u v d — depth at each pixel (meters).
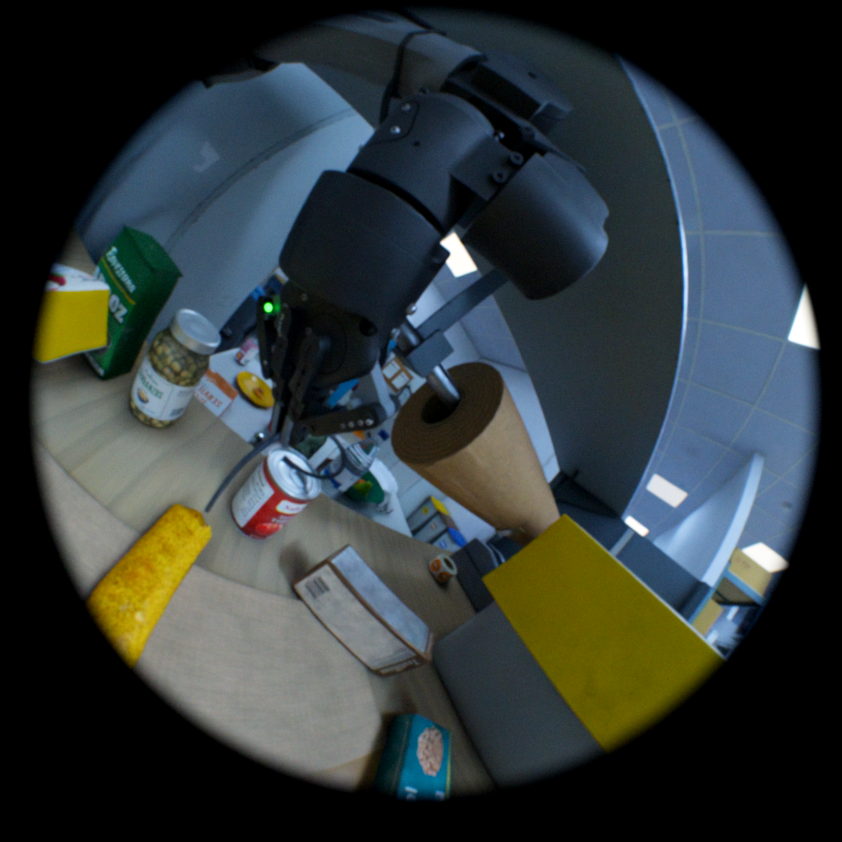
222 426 0.248
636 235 0.092
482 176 0.051
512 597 0.174
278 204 0.294
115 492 0.058
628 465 0.295
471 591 0.444
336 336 0.093
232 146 0.119
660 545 1.746
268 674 0.063
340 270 0.061
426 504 2.414
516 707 0.086
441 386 0.194
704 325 0.631
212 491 0.168
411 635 0.146
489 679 0.132
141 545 0.053
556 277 0.073
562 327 0.255
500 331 3.157
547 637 0.119
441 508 2.321
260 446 0.126
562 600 0.146
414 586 0.342
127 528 0.053
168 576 0.057
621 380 0.215
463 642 0.192
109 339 0.068
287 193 0.282
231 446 0.243
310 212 0.051
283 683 0.063
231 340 1.228
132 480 0.080
